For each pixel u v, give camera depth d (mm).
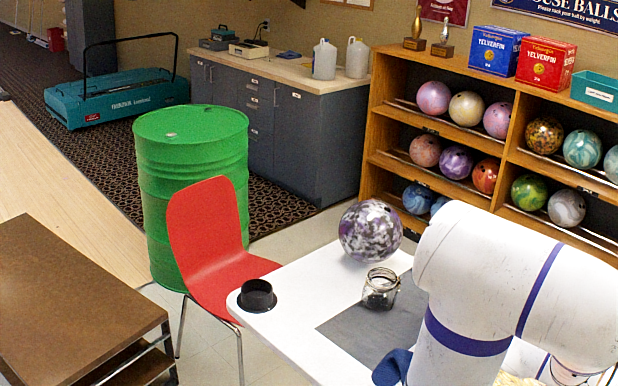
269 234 3213
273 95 3437
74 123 4571
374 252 1565
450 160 2874
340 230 1624
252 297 1451
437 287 557
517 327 498
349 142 3471
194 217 2026
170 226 1926
